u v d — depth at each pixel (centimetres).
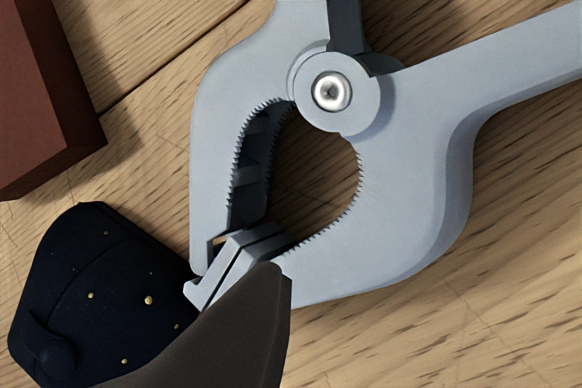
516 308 18.1
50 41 28.9
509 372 18.1
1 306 30.7
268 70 20.2
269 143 22.5
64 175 29.1
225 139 21.0
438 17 20.2
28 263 29.9
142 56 27.1
